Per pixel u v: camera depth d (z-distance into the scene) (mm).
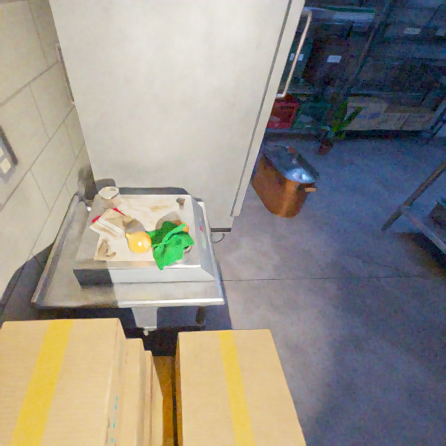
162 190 1257
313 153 2688
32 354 455
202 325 1072
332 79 2422
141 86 898
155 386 951
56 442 371
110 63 840
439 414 1050
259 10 760
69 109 1155
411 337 1283
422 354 1224
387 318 1352
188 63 853
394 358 1204
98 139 1038
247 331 781
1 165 595
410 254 1699
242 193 1304
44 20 915
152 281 869
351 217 1949
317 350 1213
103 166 1135
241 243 1693
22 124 768
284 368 1148
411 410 1055
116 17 753
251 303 1375
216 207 1366
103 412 400
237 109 978
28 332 483
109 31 777
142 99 931
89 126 995
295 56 883
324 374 1138
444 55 2657
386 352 1222
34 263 835
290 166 1755
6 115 690
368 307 1394
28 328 488
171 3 737
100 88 895
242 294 1413
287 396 661
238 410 634
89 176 1462
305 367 1155
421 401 1081
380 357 1204
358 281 1517
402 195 2201
